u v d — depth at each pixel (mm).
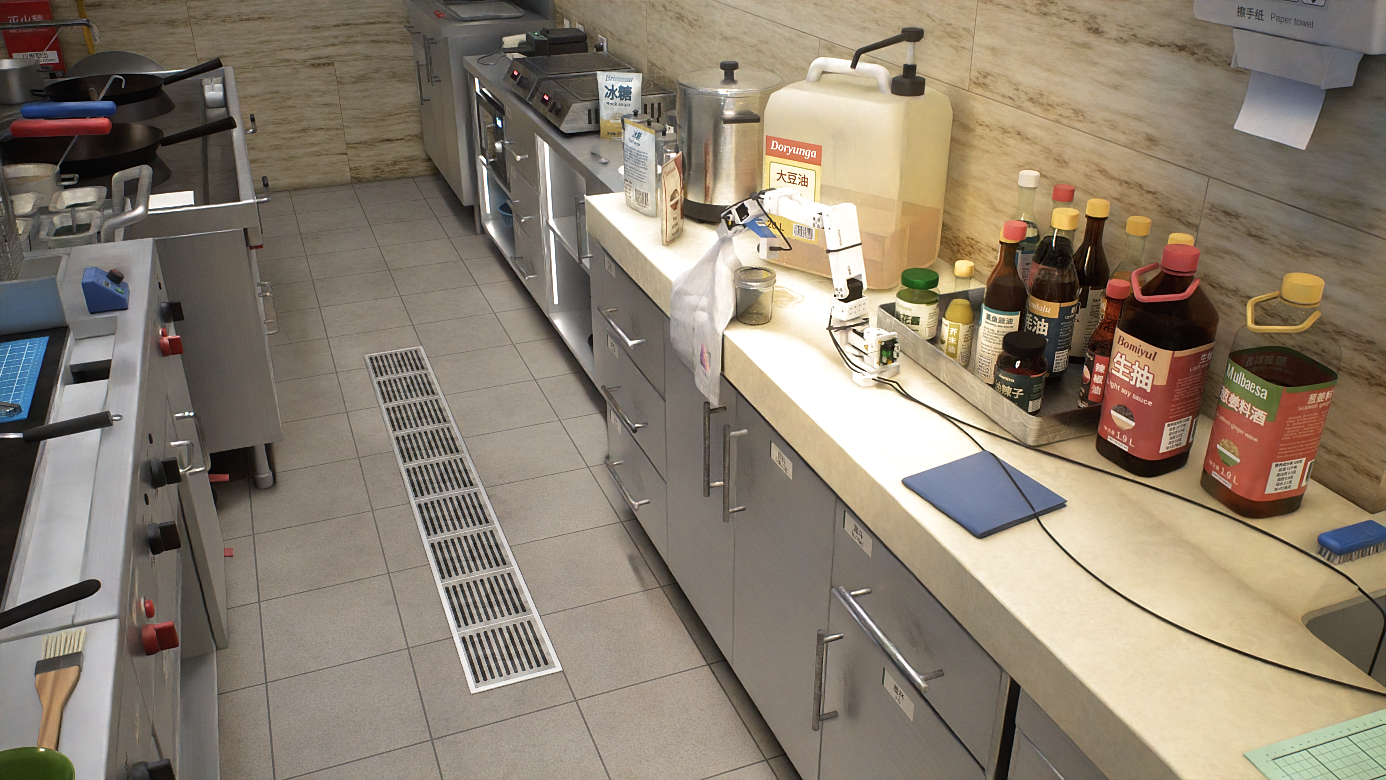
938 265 2241
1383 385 1403
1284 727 1108
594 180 3030
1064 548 1378
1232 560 1355
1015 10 1937
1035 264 1859
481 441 3347
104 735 1046
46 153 3074
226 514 3001
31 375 1712
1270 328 1335
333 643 2533
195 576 2170
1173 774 1062
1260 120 1442
